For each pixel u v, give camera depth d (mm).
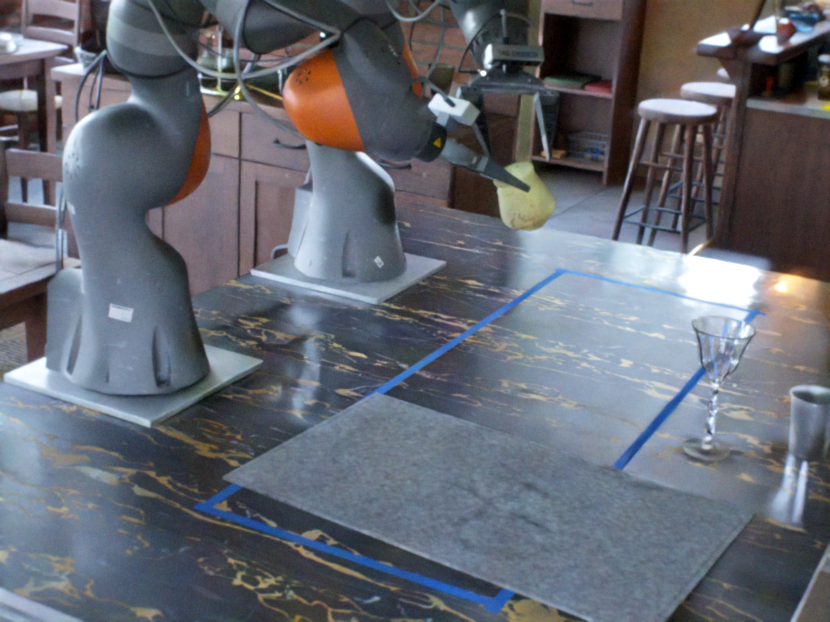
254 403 2123
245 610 1559
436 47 4317
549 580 1654
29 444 1940
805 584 1687
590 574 1673
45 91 5951
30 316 3022
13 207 3469
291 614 1557
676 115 5312
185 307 2142
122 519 1746
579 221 6453
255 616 1549
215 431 2017
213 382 2163
